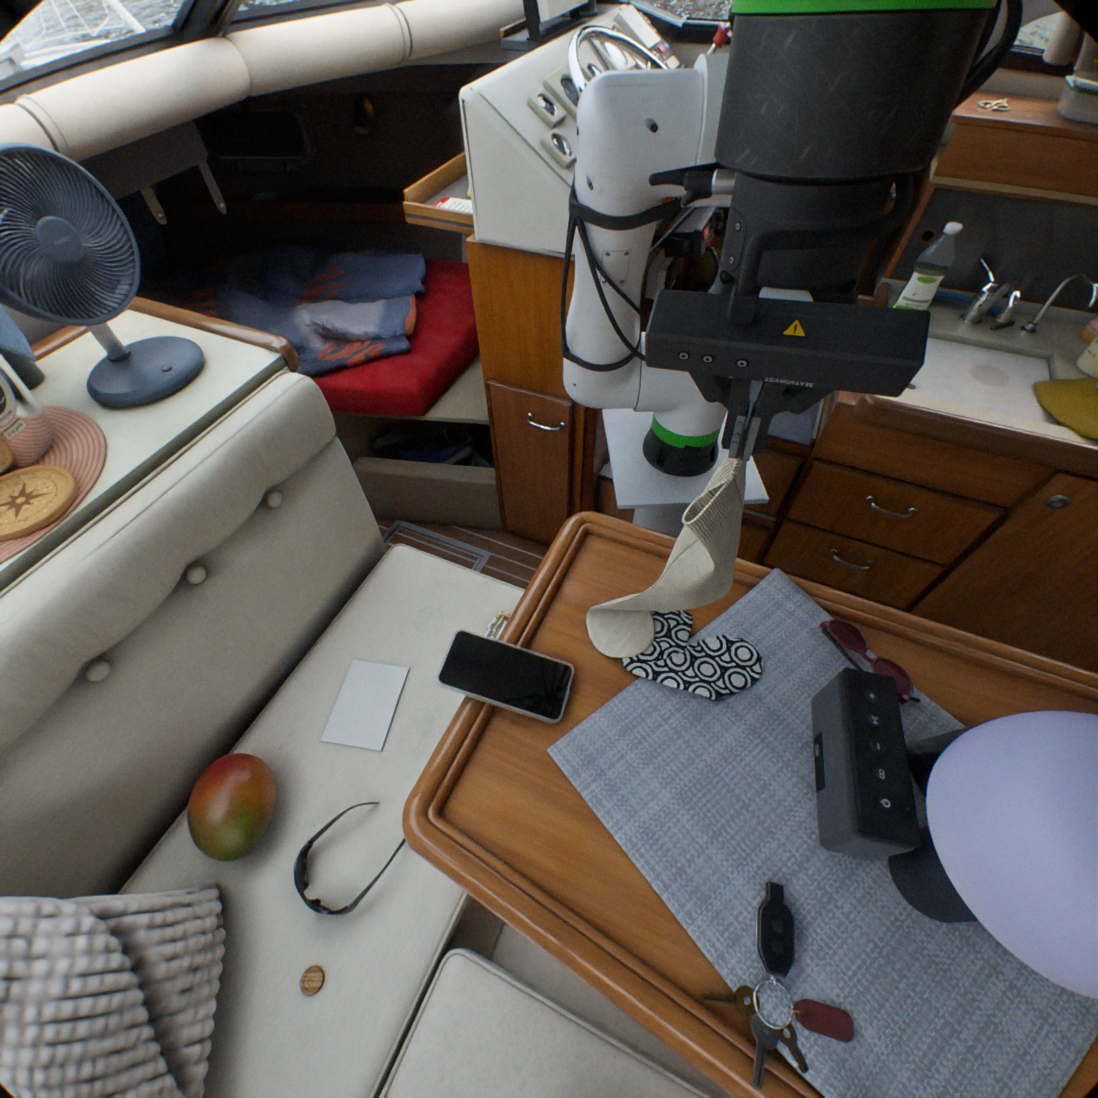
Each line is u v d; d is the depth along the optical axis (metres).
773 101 0.219
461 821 0.556
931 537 1.342
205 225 2.042
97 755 0.668
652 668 0.641
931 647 0.666
